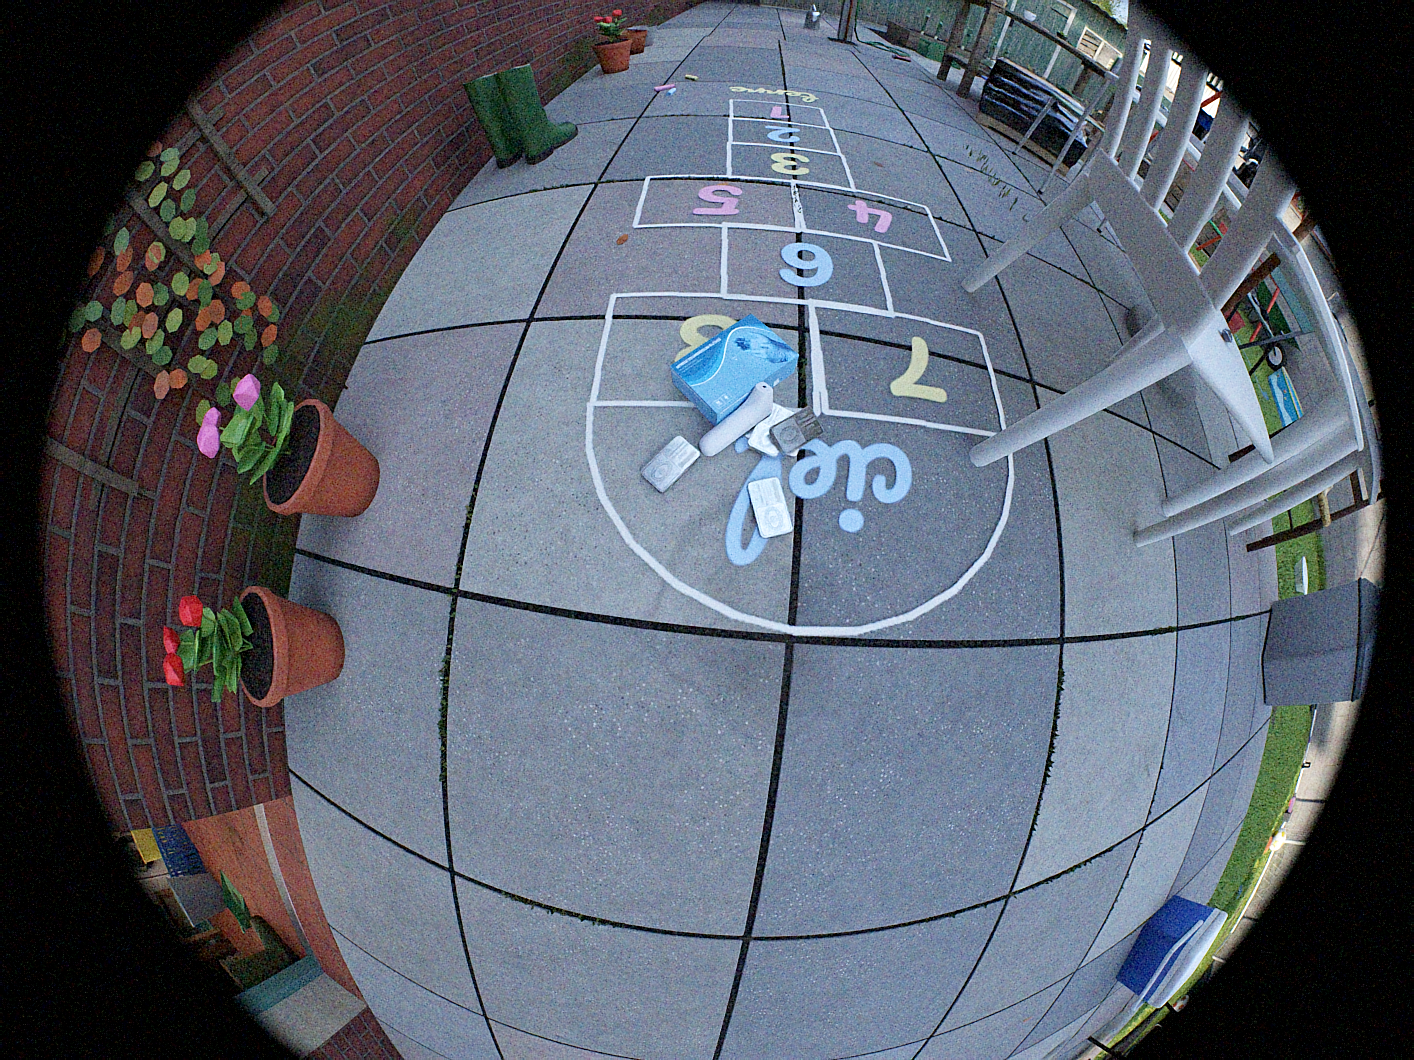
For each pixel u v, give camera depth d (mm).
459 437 635
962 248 758
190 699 244
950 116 1075
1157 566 556
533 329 689
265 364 436
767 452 601
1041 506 595
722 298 697
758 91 1022
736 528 588
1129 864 365
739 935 430
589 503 603
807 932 426
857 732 516
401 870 432
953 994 335
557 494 607
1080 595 551
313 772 470
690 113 945
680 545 586
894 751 506
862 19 2252
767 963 408
